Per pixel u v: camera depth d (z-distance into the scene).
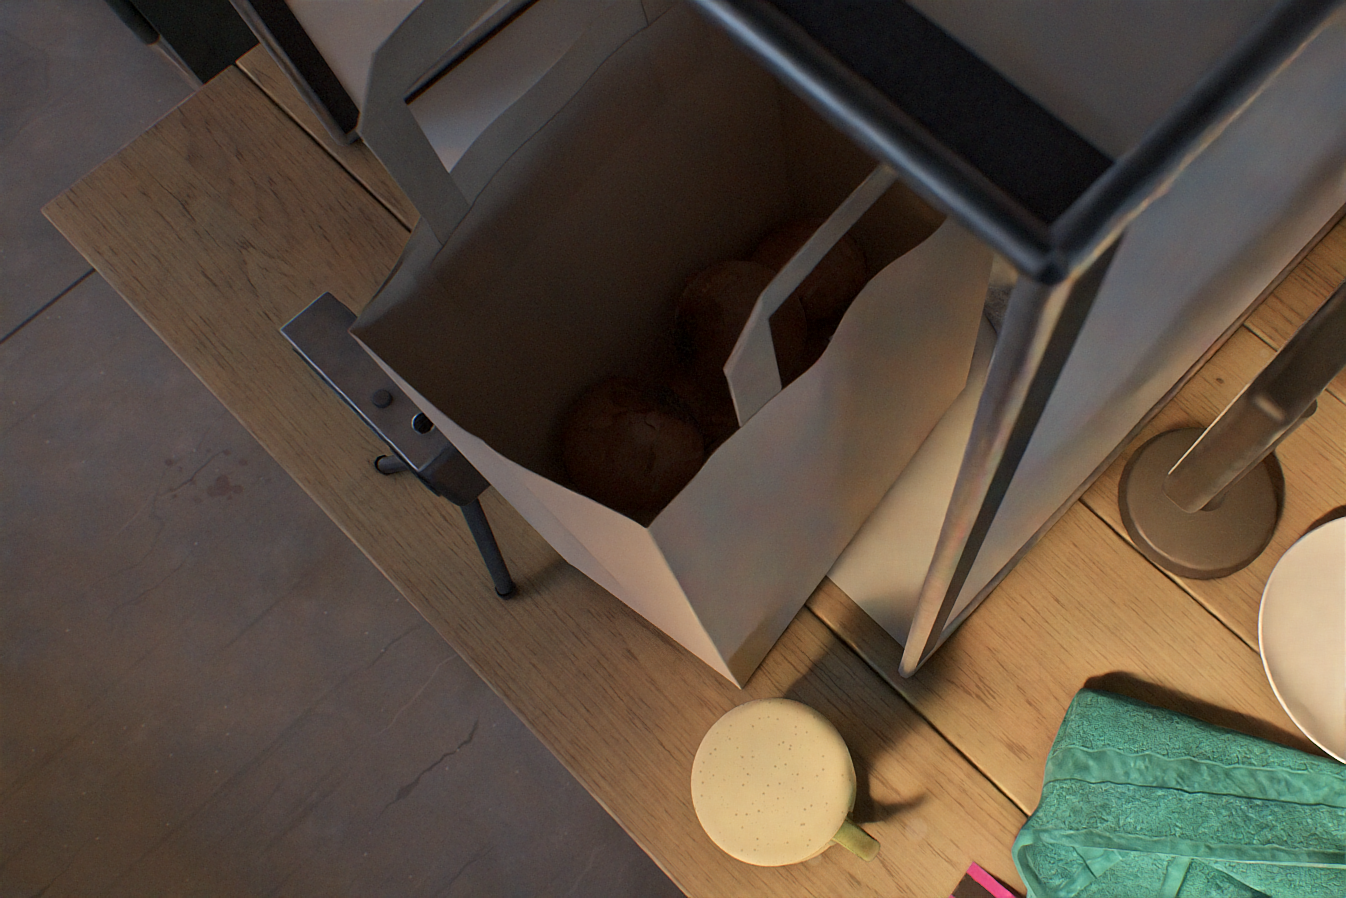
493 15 0.798
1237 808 0.618
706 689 0.663
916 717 0.657
